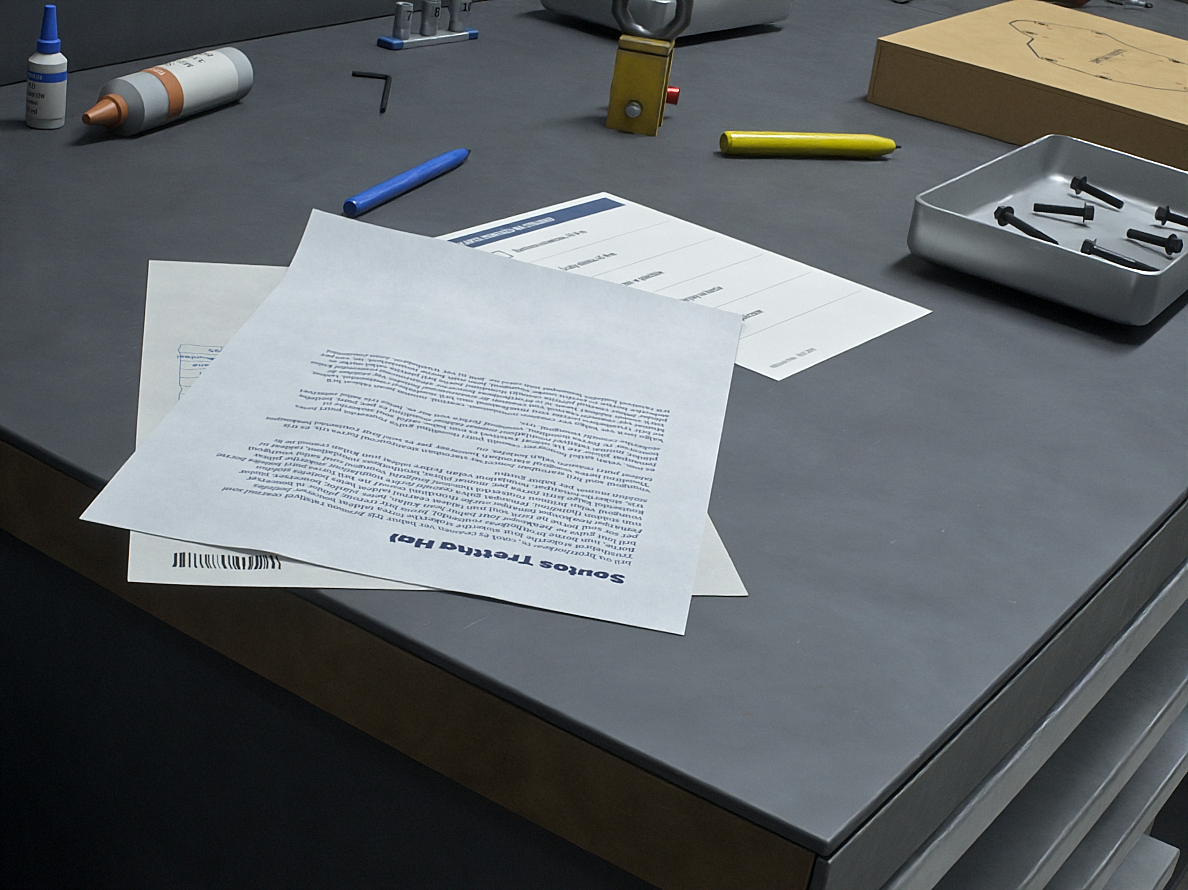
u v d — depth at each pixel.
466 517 0.669
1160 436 0.831
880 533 0.704
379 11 1.365
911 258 1.013
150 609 0.664
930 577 0.677
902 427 0.799
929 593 0.666
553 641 0.602
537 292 0.873
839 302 0.930
